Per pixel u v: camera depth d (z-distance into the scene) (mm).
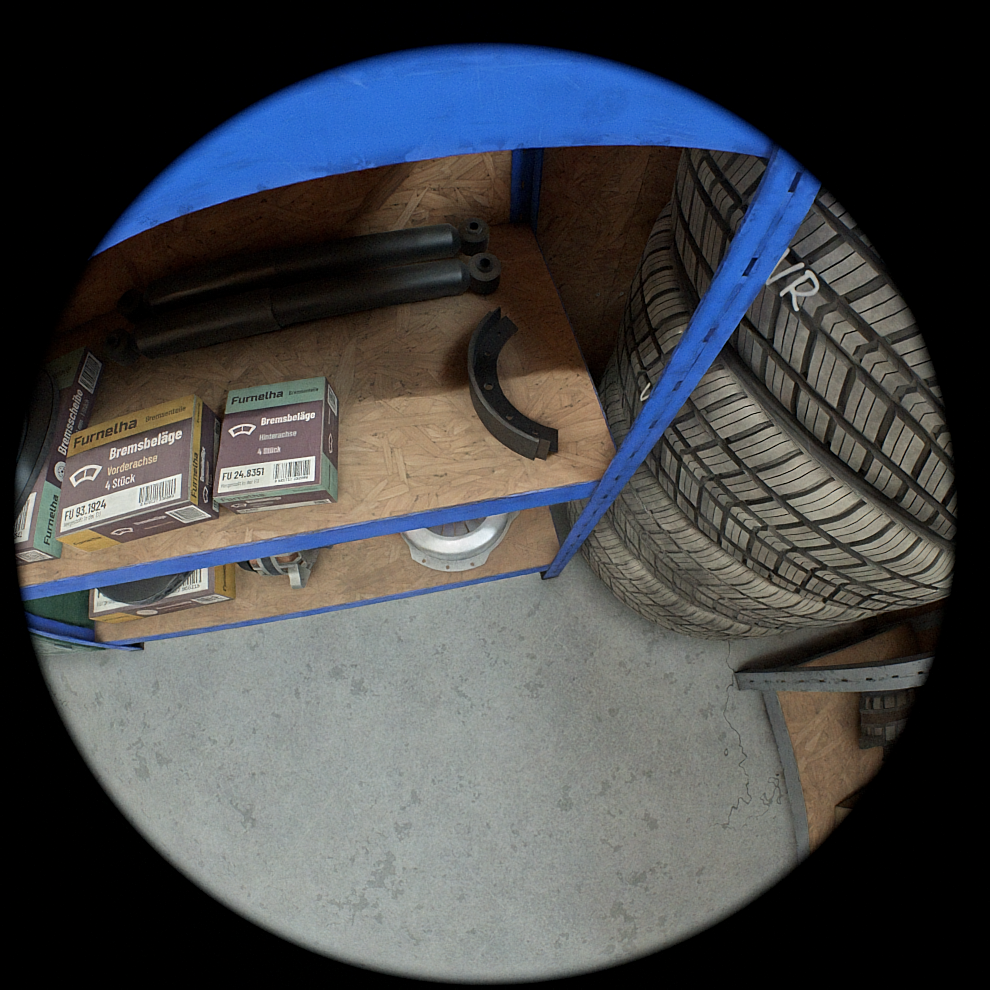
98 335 528
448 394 469
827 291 229
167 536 411
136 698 803
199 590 701
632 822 720
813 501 325
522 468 434
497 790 747
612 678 819
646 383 450
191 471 383
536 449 413
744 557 460
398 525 437
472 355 439
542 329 503
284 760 766
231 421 407
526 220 584
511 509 457
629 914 655
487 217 573
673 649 836
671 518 532
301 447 394
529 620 863
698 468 416
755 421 338
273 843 708
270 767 761
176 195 113
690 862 687
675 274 396
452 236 518
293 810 732
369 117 109
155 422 403
